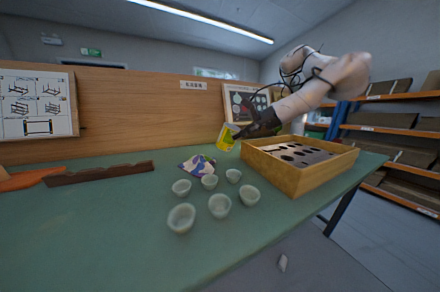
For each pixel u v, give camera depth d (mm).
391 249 651
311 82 235
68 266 135
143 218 211
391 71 1137
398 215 877
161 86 545
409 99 1040
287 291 513
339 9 1445
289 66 410
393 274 542
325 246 695
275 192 284
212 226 198
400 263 583
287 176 264
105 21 1638
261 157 356
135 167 366
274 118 278
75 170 386
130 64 2112
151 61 2231
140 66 2186
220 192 289
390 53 1125
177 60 2408
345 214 919
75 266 136
